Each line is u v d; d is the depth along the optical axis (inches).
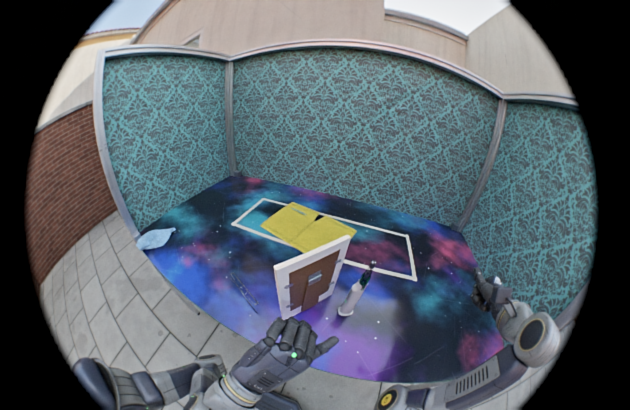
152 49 9.31
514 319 2.98
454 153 23.18
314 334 8.07
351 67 22.38
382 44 17.12
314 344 7.47
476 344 8.94
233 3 19.29
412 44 47.38
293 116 30.89
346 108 26.93
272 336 6.50
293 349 6.28
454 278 18.20
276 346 6.15
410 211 32.57
